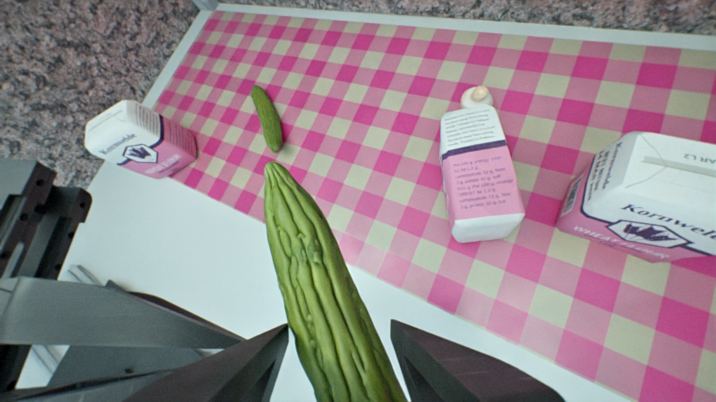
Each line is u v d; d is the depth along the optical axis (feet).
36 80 1.835
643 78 1.258
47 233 0.409
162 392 0.219
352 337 0.383
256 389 0.330
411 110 1.568
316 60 1.911
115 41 2.113
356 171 1.555
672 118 1.177
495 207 0.927
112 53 2.120
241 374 0.265
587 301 1.077
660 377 0.955
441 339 0.333
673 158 0.735
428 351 0.299
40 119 1.906
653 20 1.268
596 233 1.013
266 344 0.331
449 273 1.254
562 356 1.050
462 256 1.259
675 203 0.706
